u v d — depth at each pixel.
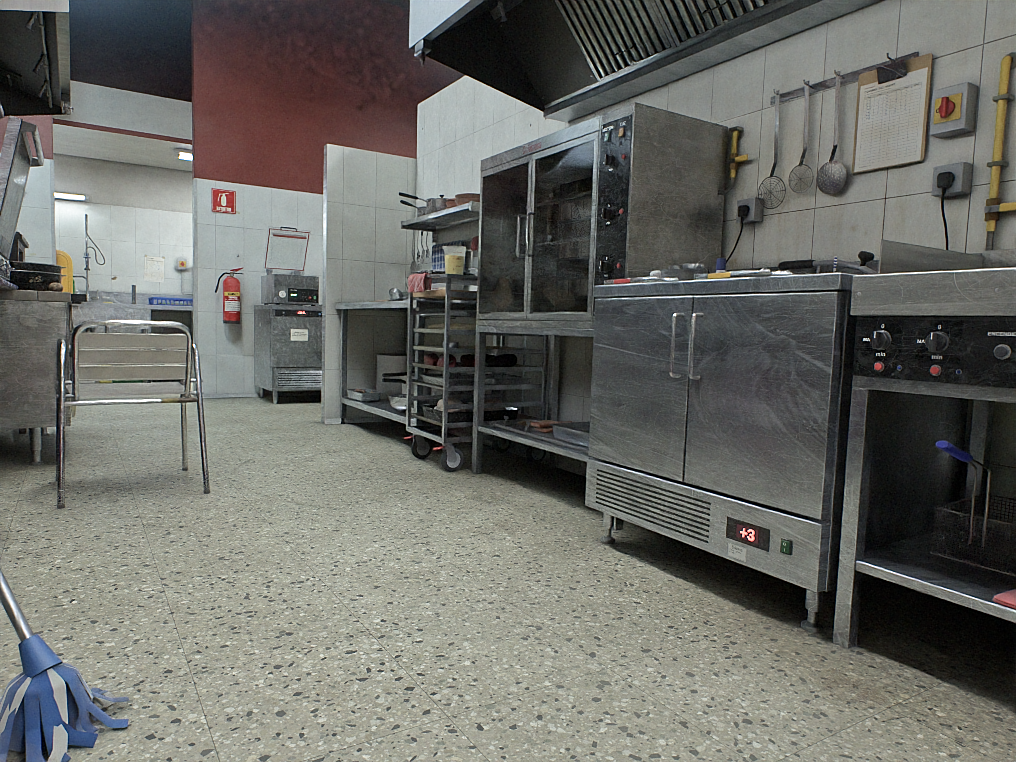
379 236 5.130
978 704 1.424
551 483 3.331
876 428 1.753
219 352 6.466
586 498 2.433
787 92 2.509
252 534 2.397
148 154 7.503
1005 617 1.376
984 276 1.366
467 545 2.351
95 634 1.612
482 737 1.256
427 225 4.881
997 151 1.918
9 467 3.308
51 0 2.676
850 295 1.644
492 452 4.101
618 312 2.275
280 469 3.452
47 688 1.178
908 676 1.533
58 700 1.182
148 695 1.360
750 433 1.838
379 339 5.202
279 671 1.469
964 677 1.537
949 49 2.051
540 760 1.195
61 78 3.480
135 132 6.753
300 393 6.894
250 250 6.530
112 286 7.980
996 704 1.427
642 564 2.215
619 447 2.283
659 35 2.821
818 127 2.414
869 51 2.256
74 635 1.604
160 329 8.282
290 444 4.156
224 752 1.189
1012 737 1.309
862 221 2.286
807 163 2.453
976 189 1.997
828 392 1.645
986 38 1.968
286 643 1.597
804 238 2.469
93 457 3.600
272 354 5.999
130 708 1.313
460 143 4.634
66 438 4.121
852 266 2.179
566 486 3.277
